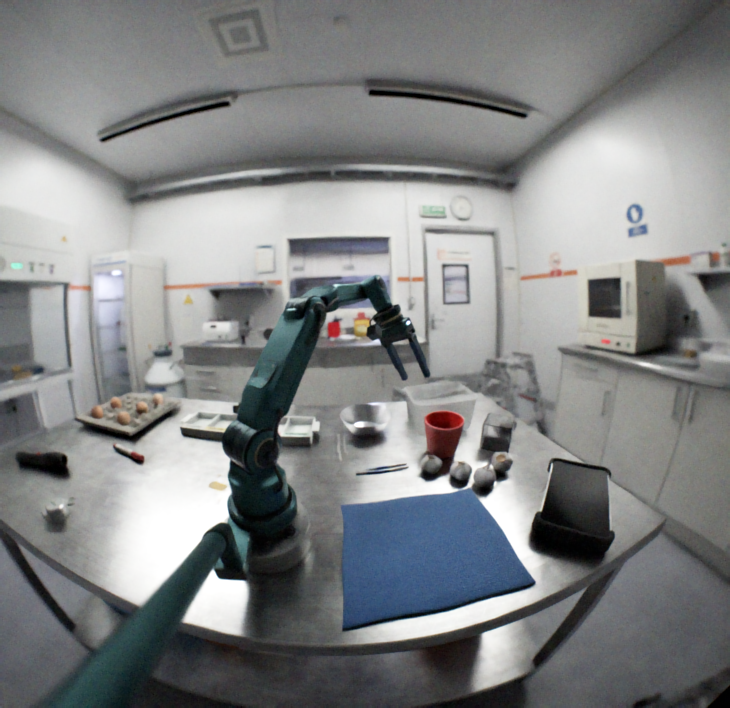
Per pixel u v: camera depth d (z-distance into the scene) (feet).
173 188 8.460
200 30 3.112
